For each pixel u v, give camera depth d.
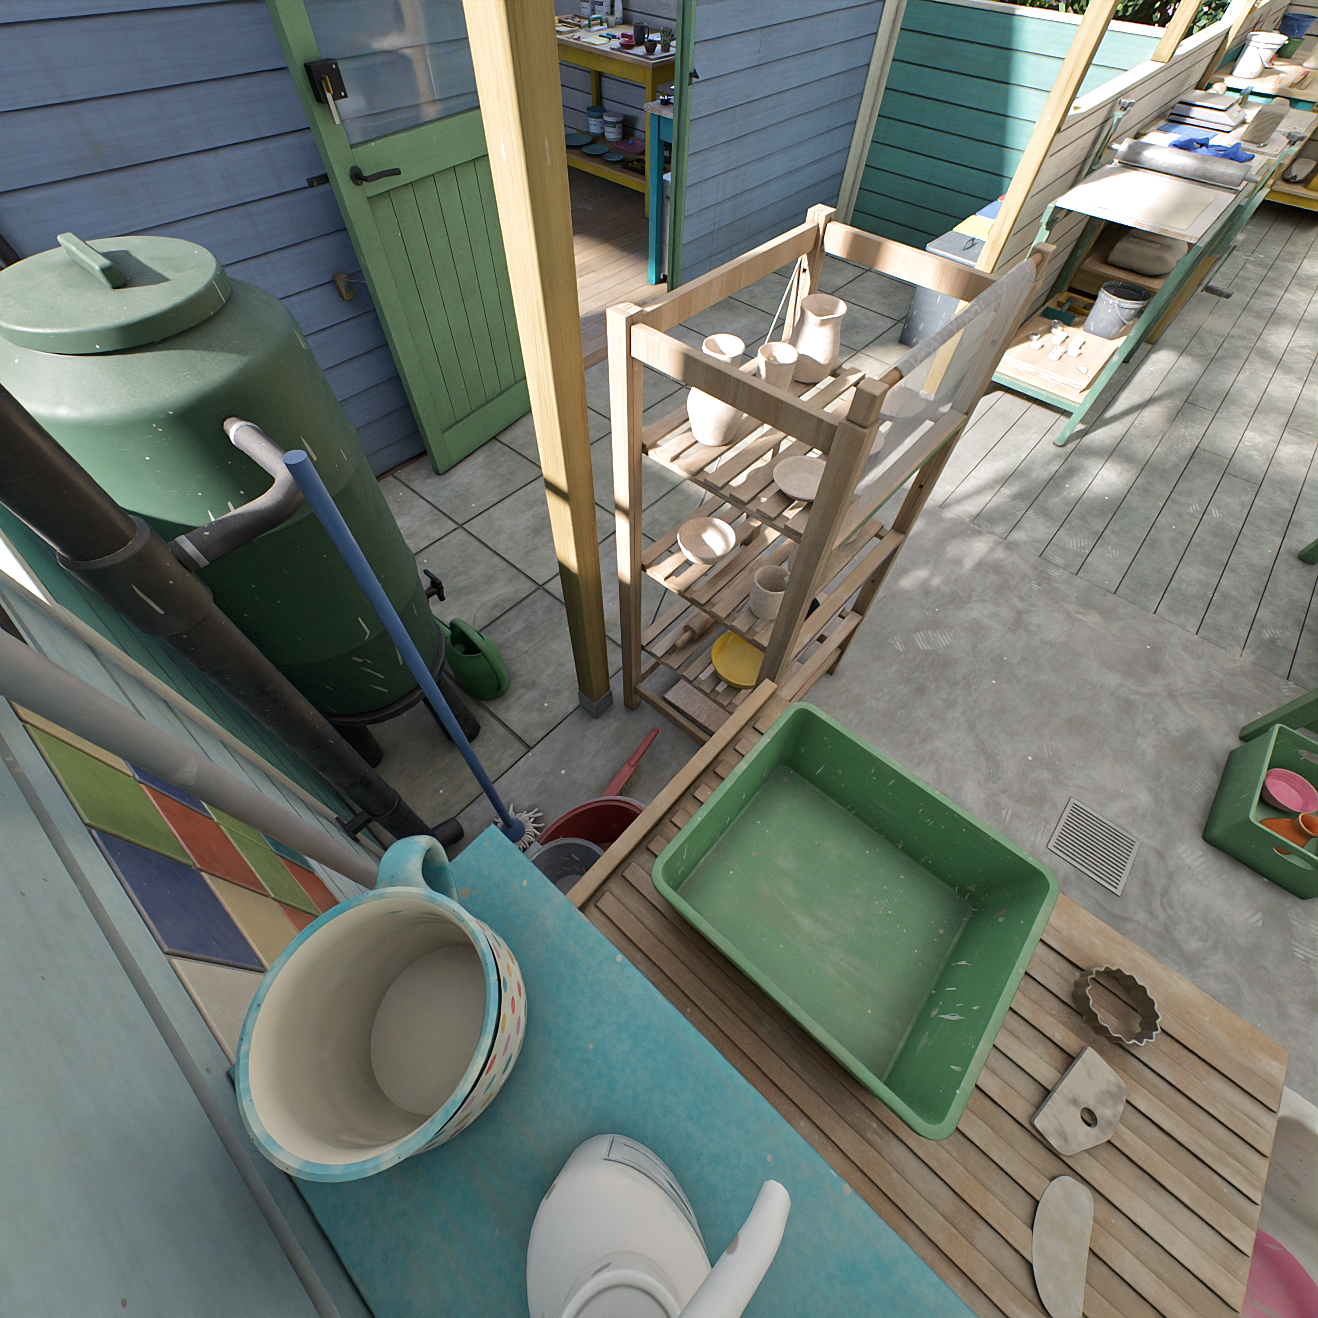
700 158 2.775
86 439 0.745
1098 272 3.266
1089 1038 0.611
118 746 0.313
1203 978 1.462
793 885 0.680
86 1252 0.152
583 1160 0.189
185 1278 0.168
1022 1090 0.584
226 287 0.803
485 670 1.731
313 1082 0.211
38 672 0.267
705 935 0.534
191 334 0.762
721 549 1.330
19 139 1.296
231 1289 0.178
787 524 0.949
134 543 0.593
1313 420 2.898
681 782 0.739
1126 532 2.393
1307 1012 1.428
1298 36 3.620
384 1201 0.232
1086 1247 0.517
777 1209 0.121
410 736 1.771
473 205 2.013
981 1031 0.499
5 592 0.538
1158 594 2.201
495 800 1.336
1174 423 2.850
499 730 1.791
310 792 1.216
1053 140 2.018
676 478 2.503
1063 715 1.885
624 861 0.698
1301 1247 0.701
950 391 2.955
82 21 1.275
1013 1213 0.530
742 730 0.804
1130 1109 0.578
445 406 2.317
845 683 1.929
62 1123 0.174
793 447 1.067
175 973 0.289
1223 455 2.712
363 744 1.617
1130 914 1.543
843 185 3.791
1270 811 1.715
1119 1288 0.508
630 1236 0.158
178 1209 0.184
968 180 3.491
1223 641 2.081
